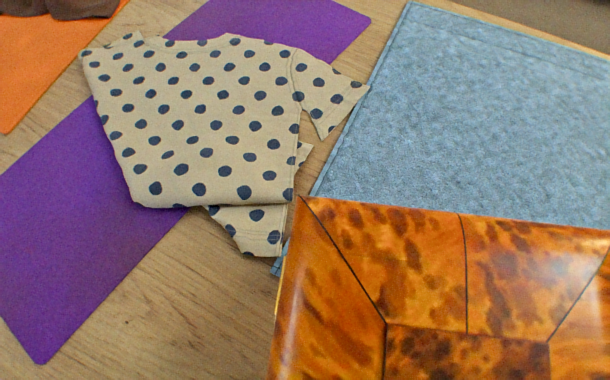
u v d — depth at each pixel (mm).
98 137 429
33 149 428
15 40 524
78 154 420
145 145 410
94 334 332
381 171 385
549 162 378
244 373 312
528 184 369
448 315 194
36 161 420
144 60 475
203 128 419
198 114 429
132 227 375
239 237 353
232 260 357
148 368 317
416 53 456
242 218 362
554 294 194
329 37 479
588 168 373
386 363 182
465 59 447
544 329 187
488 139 395
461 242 212
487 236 214
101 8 527
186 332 329
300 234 227
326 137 412
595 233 216
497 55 448
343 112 423
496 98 419
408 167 385
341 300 201
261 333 325
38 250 370
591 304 190
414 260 208
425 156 390
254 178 373
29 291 351
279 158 397
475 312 193
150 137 418
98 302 343
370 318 196
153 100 443
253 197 364
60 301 345
